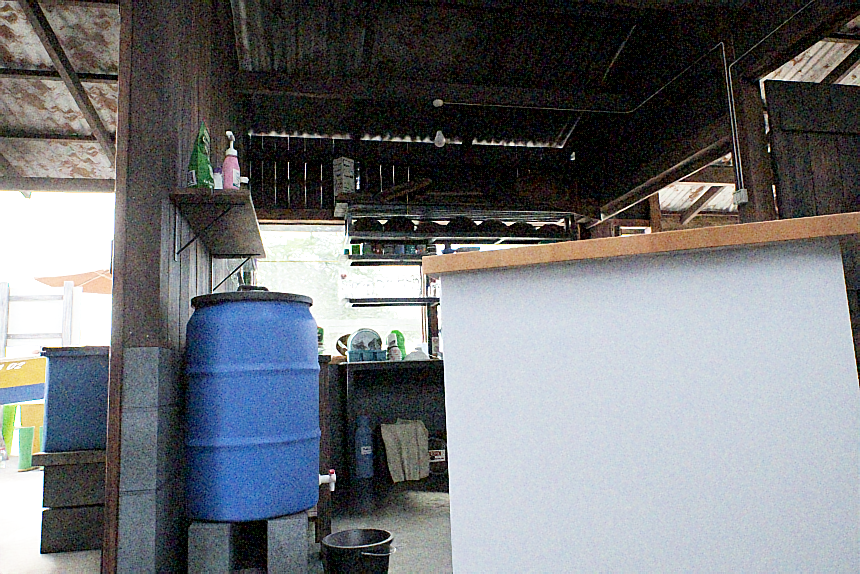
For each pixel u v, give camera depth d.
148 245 1.569
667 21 3.607
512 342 0.966
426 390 4.324
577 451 0.917
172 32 1.759
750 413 0.853
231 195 1.715
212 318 1.645
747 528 0.837
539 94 3.812
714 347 0.877
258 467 1.589
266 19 3.533
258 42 3.670
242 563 1.764
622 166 4.125
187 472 1.646
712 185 5.153
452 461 0.973
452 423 0.980
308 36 3.672
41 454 2.500
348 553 1.696
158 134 1.615
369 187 4.515
